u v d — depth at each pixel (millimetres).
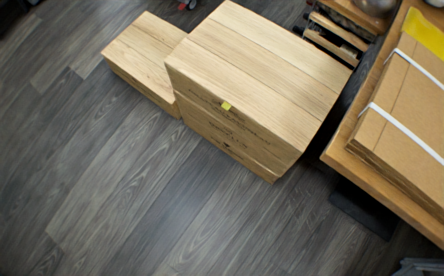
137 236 1223
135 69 1294
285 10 1637
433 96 528
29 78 1524
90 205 1269
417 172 473
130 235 1224
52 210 1257
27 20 1710
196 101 993
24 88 1501
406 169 476
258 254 1192
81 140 1379
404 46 572
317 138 1364
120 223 1242
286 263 1175
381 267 1141
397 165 479
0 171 1323
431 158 481
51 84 1501
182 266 1178
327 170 1312
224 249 1203
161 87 1259
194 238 1221
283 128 793
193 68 860
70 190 1293
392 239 1184
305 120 800
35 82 1511
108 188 1297
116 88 1473
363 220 1208
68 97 1465
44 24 1676
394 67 551
